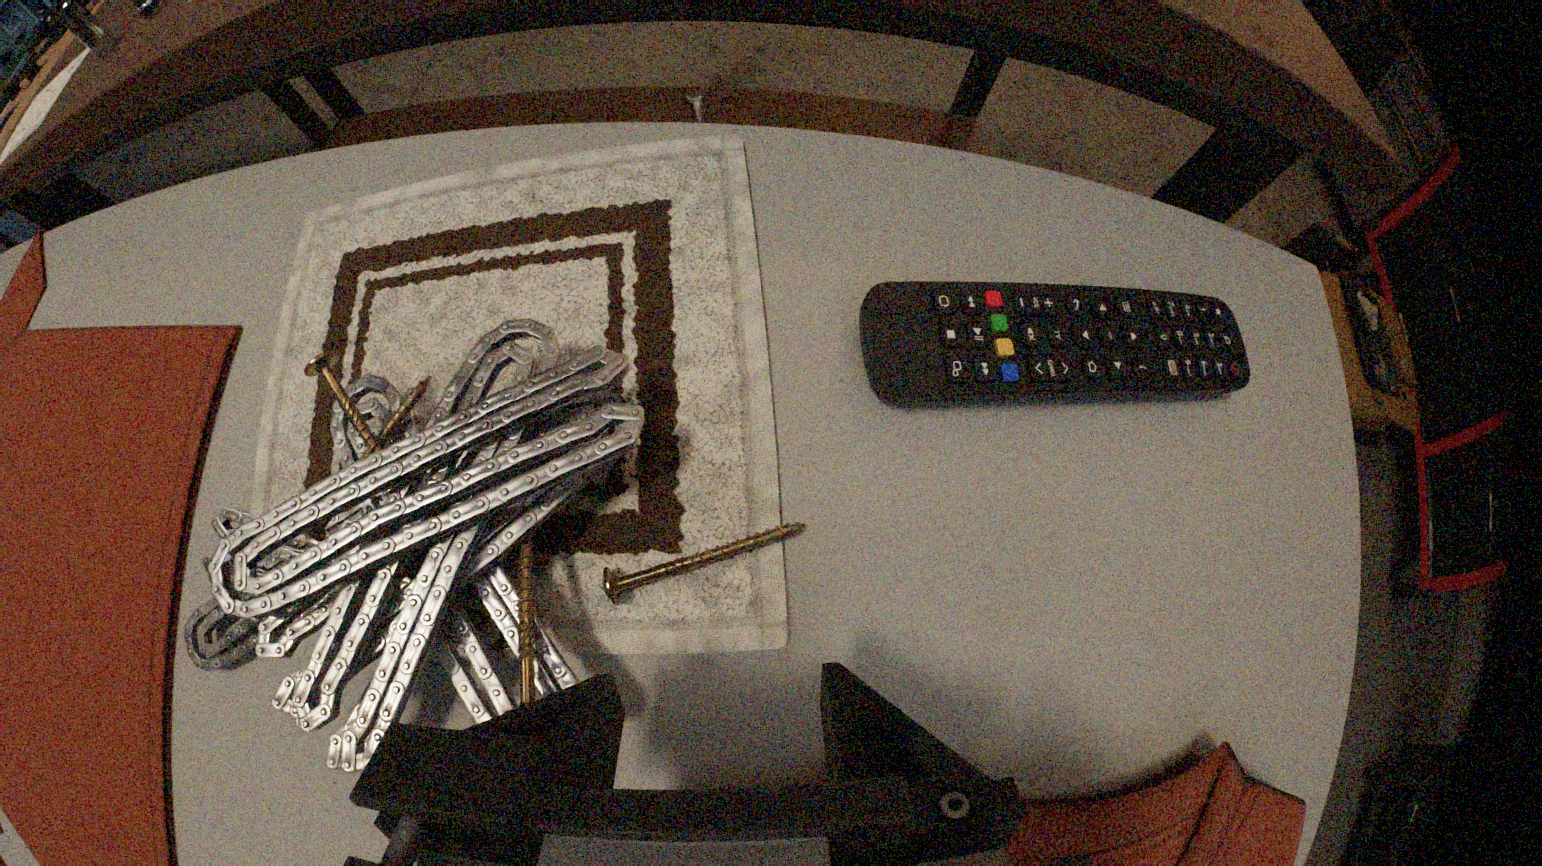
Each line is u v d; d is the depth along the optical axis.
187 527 0.213
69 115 0.200
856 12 0.188
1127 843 0.118
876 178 0.210
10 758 0.196
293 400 0.216
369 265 0.228
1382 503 0.714
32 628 0.215
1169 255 0.186
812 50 1.222
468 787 0.068
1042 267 0.192
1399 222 0.552
